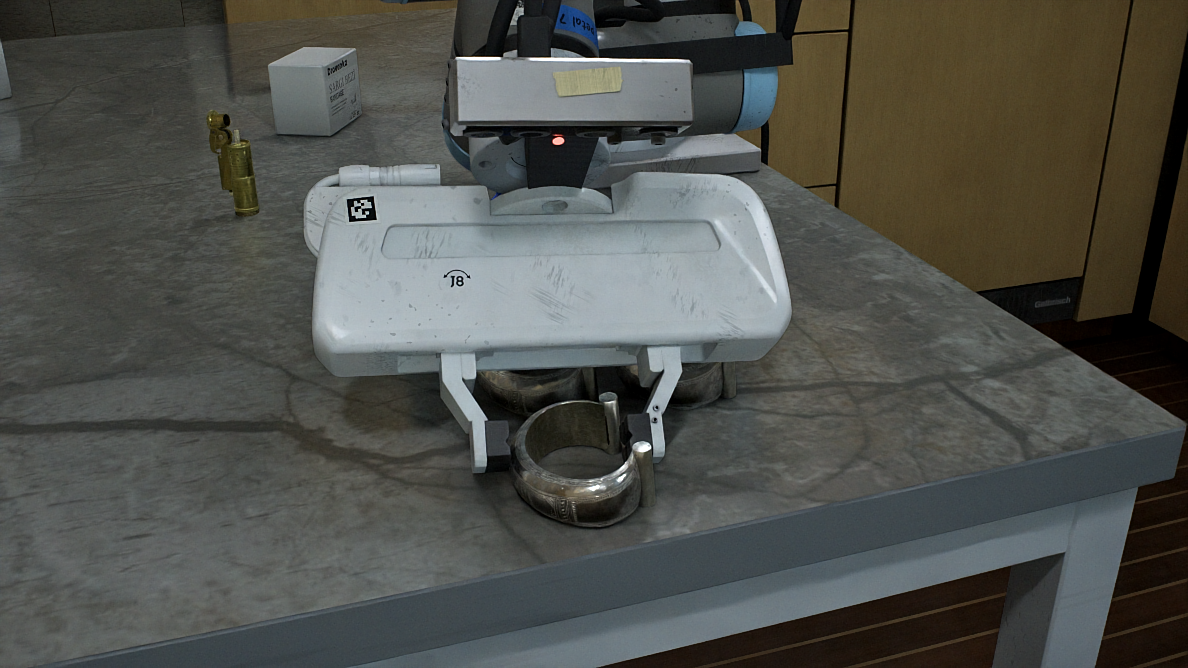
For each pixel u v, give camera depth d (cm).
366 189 47.6
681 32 61.3
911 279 67.0
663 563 44.2
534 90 41.8
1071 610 55.4
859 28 184.3
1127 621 154.9
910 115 194.0
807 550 46.4
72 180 85.8
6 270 69.2
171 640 38.5
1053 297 221.7
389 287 46.2
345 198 47.3
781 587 48.2
